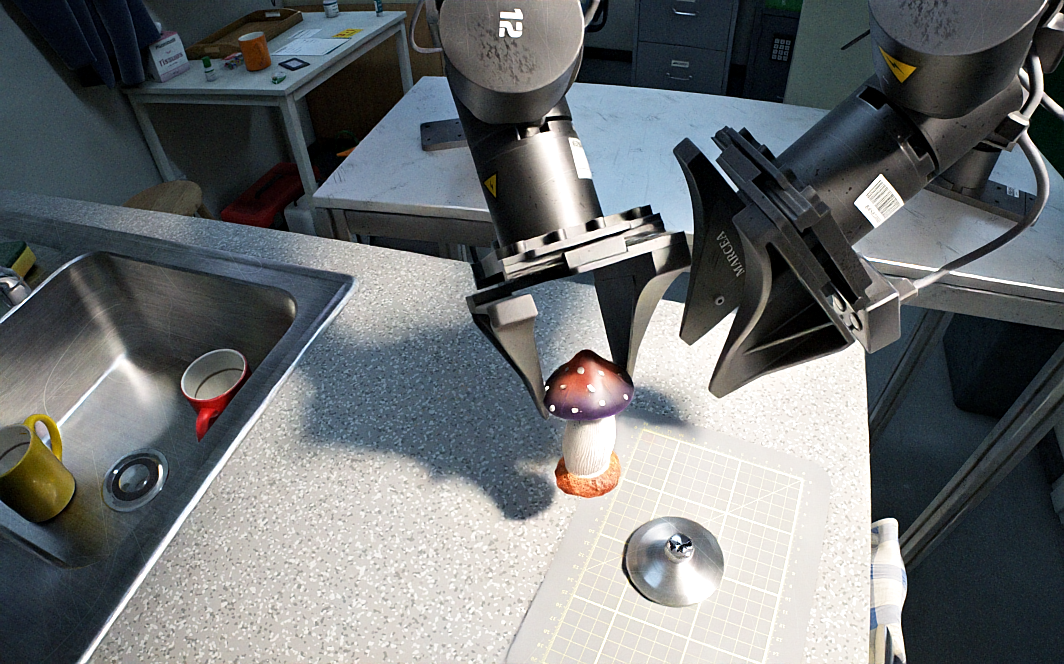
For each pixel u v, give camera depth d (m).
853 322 0.334
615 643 0.370
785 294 0.280
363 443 0.494
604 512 0.437
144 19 1.528
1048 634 1.124
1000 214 0.630
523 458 0.477
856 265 0.263
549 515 0.441
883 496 1.403
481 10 0.223
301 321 0.599
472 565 0.416
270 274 0.657
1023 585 1.203
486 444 0.488
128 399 0.754
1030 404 0.665
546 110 0.269
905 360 1.074
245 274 0.660
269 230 0.723
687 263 0.284
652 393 0.516
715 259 0.325
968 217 0.631
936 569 1.255
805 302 0.285
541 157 0.292
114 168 1.771
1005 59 0.176
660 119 0.811
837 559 0.398
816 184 0.255
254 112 2.324
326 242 0.696
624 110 0.835
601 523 0.431
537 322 0.583
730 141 0.278
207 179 2.178
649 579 0.391
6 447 0.615
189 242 0.720
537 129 0.302
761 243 0.234
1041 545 1.264
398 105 0.886
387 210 0.701
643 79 2.881
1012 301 0.565
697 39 2.647
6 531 0.613
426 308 0.605
